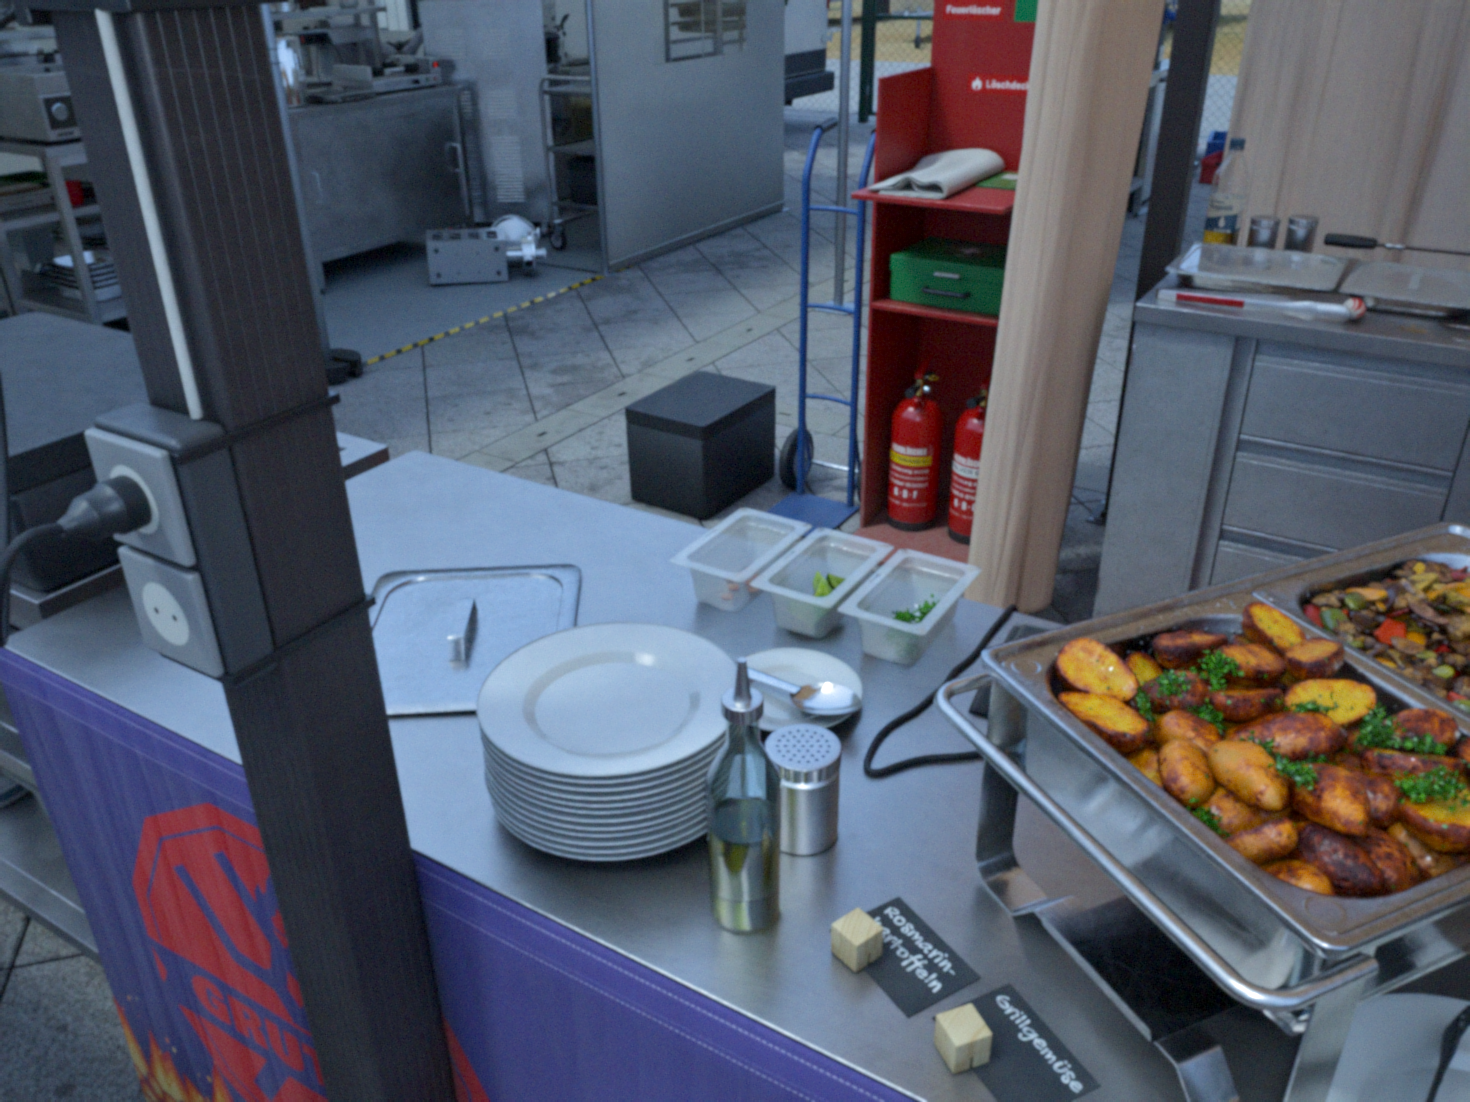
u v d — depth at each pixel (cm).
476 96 676.8
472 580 152.8
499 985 107.8
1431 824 74.6
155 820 134.3
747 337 534.1
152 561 81.9
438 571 154.3
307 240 466.8
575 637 119.4
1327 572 106.1
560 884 103.9
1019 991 92.7
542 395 469.7
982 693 127.8
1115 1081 85.4
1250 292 263.0
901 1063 87.0
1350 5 287.1
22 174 737.1
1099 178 257.3
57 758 143.4
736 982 93.9
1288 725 83.7
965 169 301.4
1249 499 265.2
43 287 551.1
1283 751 83.0
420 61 647.5
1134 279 613.6
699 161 680.6
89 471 152.7
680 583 151.9
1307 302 245.5
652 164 643.8
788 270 639.7
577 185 670.5
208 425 78.4
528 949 102.9
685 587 151.0
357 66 617.2
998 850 104.4
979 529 281.3
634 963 96.2
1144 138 724.4
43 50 507.3
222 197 74.9
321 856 96.8
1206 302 256.5
